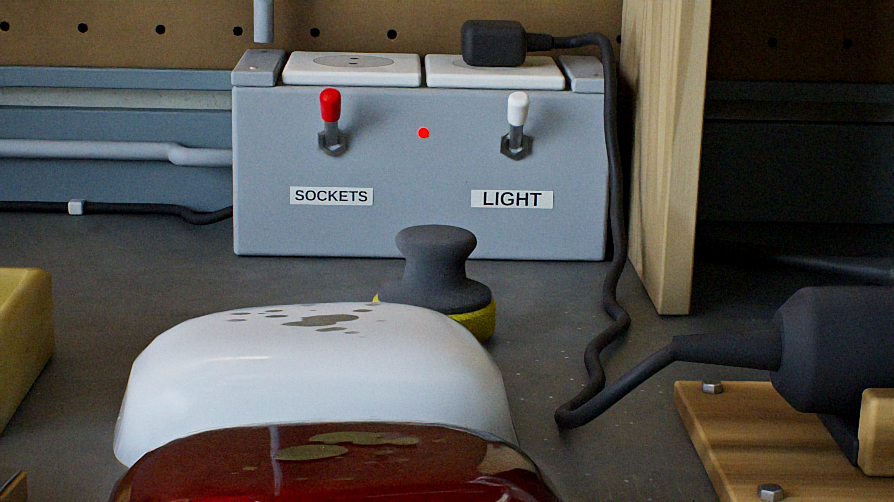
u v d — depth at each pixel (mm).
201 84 1014
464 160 934
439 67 949
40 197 1041
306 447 534
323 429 553
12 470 598
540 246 950
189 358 637
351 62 957
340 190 936
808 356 623
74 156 1020
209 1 1003
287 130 925
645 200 902
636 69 943
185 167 1038
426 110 925
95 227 1006
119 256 941
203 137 1033
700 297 890
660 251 849
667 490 629
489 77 926
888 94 1030
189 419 628
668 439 682
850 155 1050
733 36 1020
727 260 958
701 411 682
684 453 667
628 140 971
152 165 1037
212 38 1010
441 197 939
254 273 914
